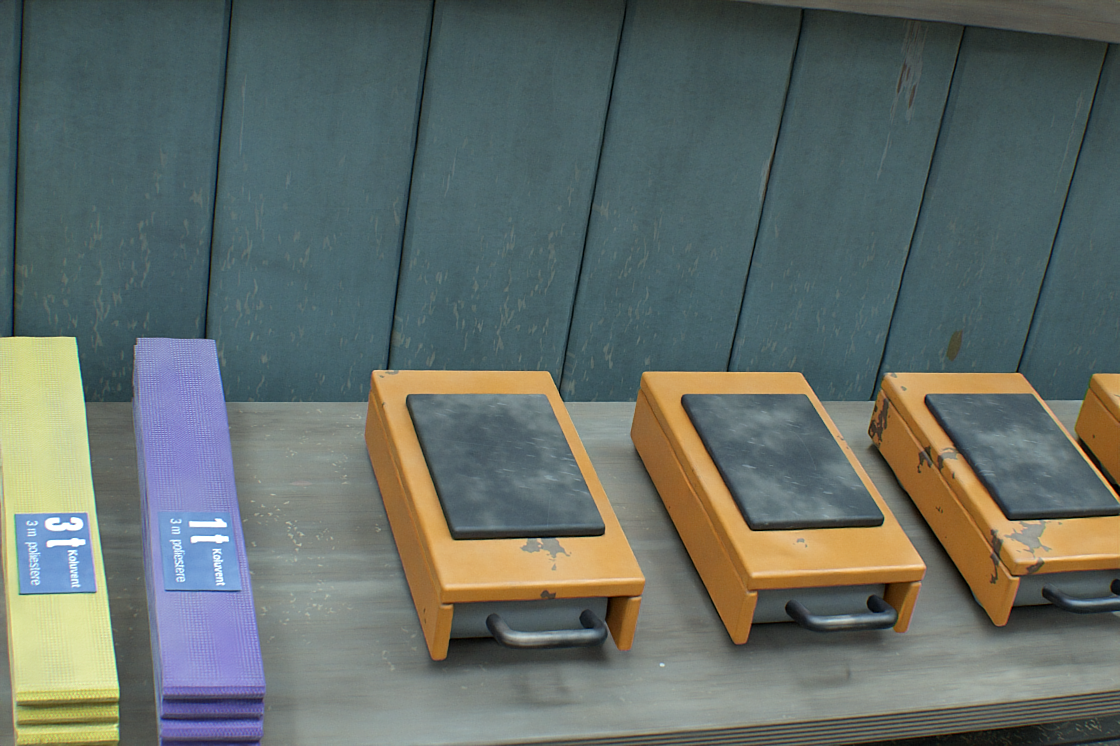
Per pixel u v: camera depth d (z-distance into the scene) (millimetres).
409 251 1278
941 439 1275
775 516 1139
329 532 1159
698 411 1226
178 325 1248
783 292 1392
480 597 1040
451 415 1162
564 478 1128
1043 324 1490
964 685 1153
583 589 1061
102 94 1151
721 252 1358
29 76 1129
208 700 952
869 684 1136
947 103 1361
